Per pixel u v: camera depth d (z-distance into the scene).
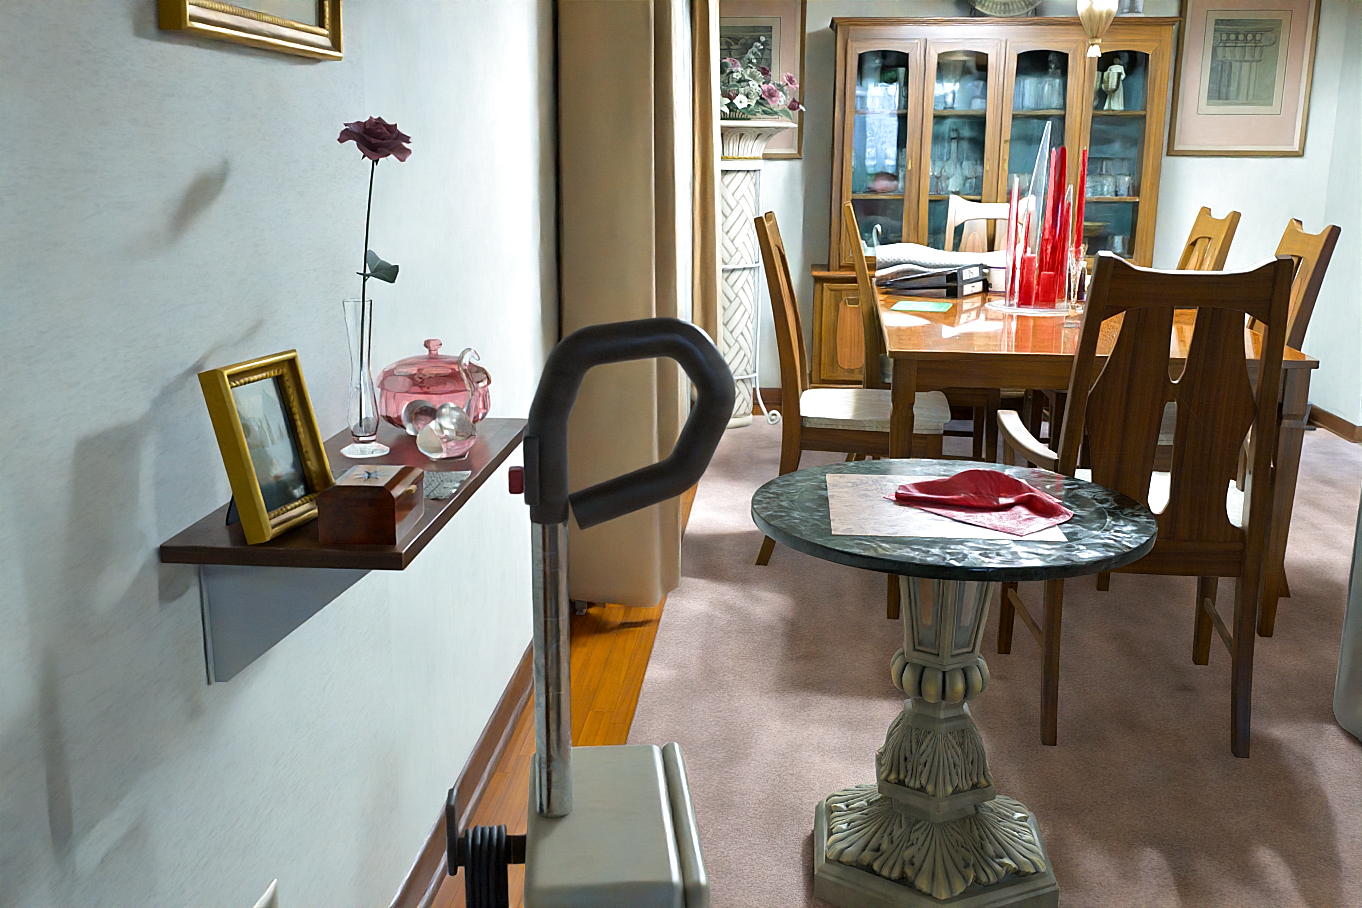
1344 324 5.743
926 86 5.620
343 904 1.796
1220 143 5.945
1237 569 2.685
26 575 1.023
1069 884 2.216
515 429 1.743
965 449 5.423
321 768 1.696
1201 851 2.323
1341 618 3.487
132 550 1.188
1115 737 2.772
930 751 2.135
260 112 1.450
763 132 5.460
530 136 2.948
